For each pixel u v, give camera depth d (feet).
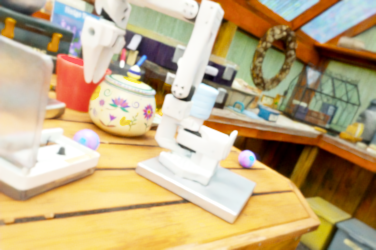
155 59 3.980
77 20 3.750
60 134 1.386
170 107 1.559
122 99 1.821
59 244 0.888
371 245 6.429
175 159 1.560
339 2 6.990
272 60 7.983
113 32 1.642
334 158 8.693
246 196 1.566
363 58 8.007
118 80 1.862
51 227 0.944
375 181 7.957
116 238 0.995
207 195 1.410
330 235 7.301
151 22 5.381
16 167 0.994
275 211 1.664
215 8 1.439
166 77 3.994
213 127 4.617
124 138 1.936
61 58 2.022
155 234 1.086
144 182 1.441
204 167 1.568
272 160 9.681
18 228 0.895
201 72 1.630
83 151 1.351
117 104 1.817
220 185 1.583
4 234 0.857
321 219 7.201
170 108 1.560
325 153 8.874
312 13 7.298
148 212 1.206
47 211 1.008
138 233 1.059
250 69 7.103
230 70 4.638
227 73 4.624
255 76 7.303
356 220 7.551
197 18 1.470
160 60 3.893
